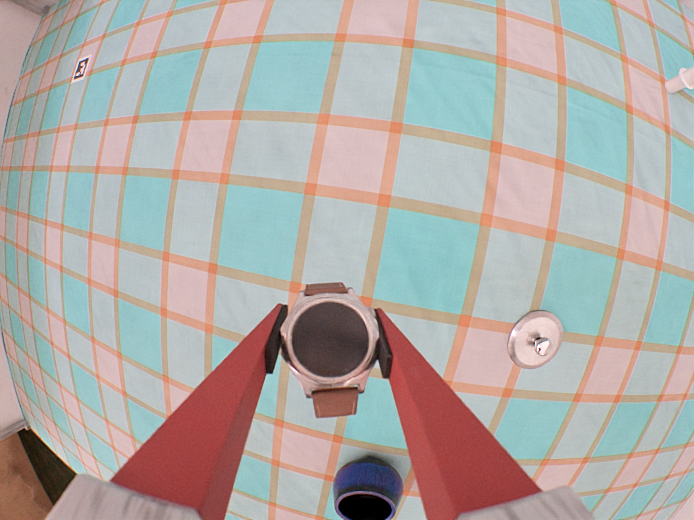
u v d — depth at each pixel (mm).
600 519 268
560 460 277
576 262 260
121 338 368
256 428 339
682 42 183
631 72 218
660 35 194
